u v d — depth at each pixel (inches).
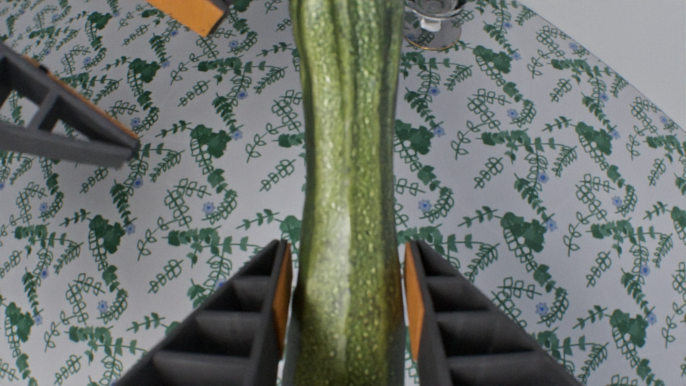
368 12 4.36
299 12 4.49
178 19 4.46
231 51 20.67
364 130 4.76
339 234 4.71
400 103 19.17
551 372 3.32
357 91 4.67
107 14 22.43
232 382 3.52
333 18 4.36
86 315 15.75
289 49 20.57
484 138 18.39
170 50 20.92
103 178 18.18
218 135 18.80
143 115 19.40
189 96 19.70
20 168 18.58
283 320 4.59
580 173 17.63
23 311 15.76
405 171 17.88
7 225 17.38
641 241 16.30
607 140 18.23
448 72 19.79
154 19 21.93
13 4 23.88
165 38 21.28
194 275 16.40
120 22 22.05
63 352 15.11
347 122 4.70
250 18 21.52
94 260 16.68
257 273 4.94
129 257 16.72
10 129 2.85
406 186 17.62
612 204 17.02
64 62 21.16
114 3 22.78
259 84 19.80
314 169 4.94
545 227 16.75
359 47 4.50
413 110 19.01
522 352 3.68
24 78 3.12
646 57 17.64
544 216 16.93
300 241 5.12
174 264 16.58
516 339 3.75
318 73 4.71
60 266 16.58
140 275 16.42
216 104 19.45
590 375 14.34
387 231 4.88
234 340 4.09
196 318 3.96
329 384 4.54
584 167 17.73
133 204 17.64
